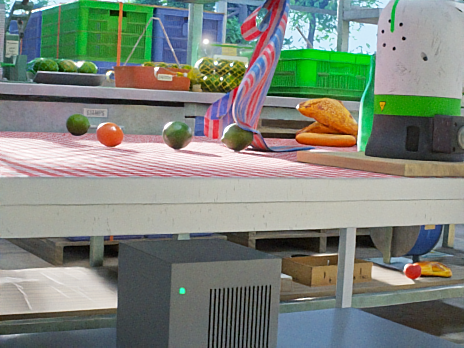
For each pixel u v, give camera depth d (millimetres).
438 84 1274
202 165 1211
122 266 1918
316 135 2105
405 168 1170
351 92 2788
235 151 1651
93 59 4306
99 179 945
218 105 1954
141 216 984
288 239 5394
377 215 1150
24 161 1126
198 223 1020
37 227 925
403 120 1285
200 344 1747
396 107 1291
